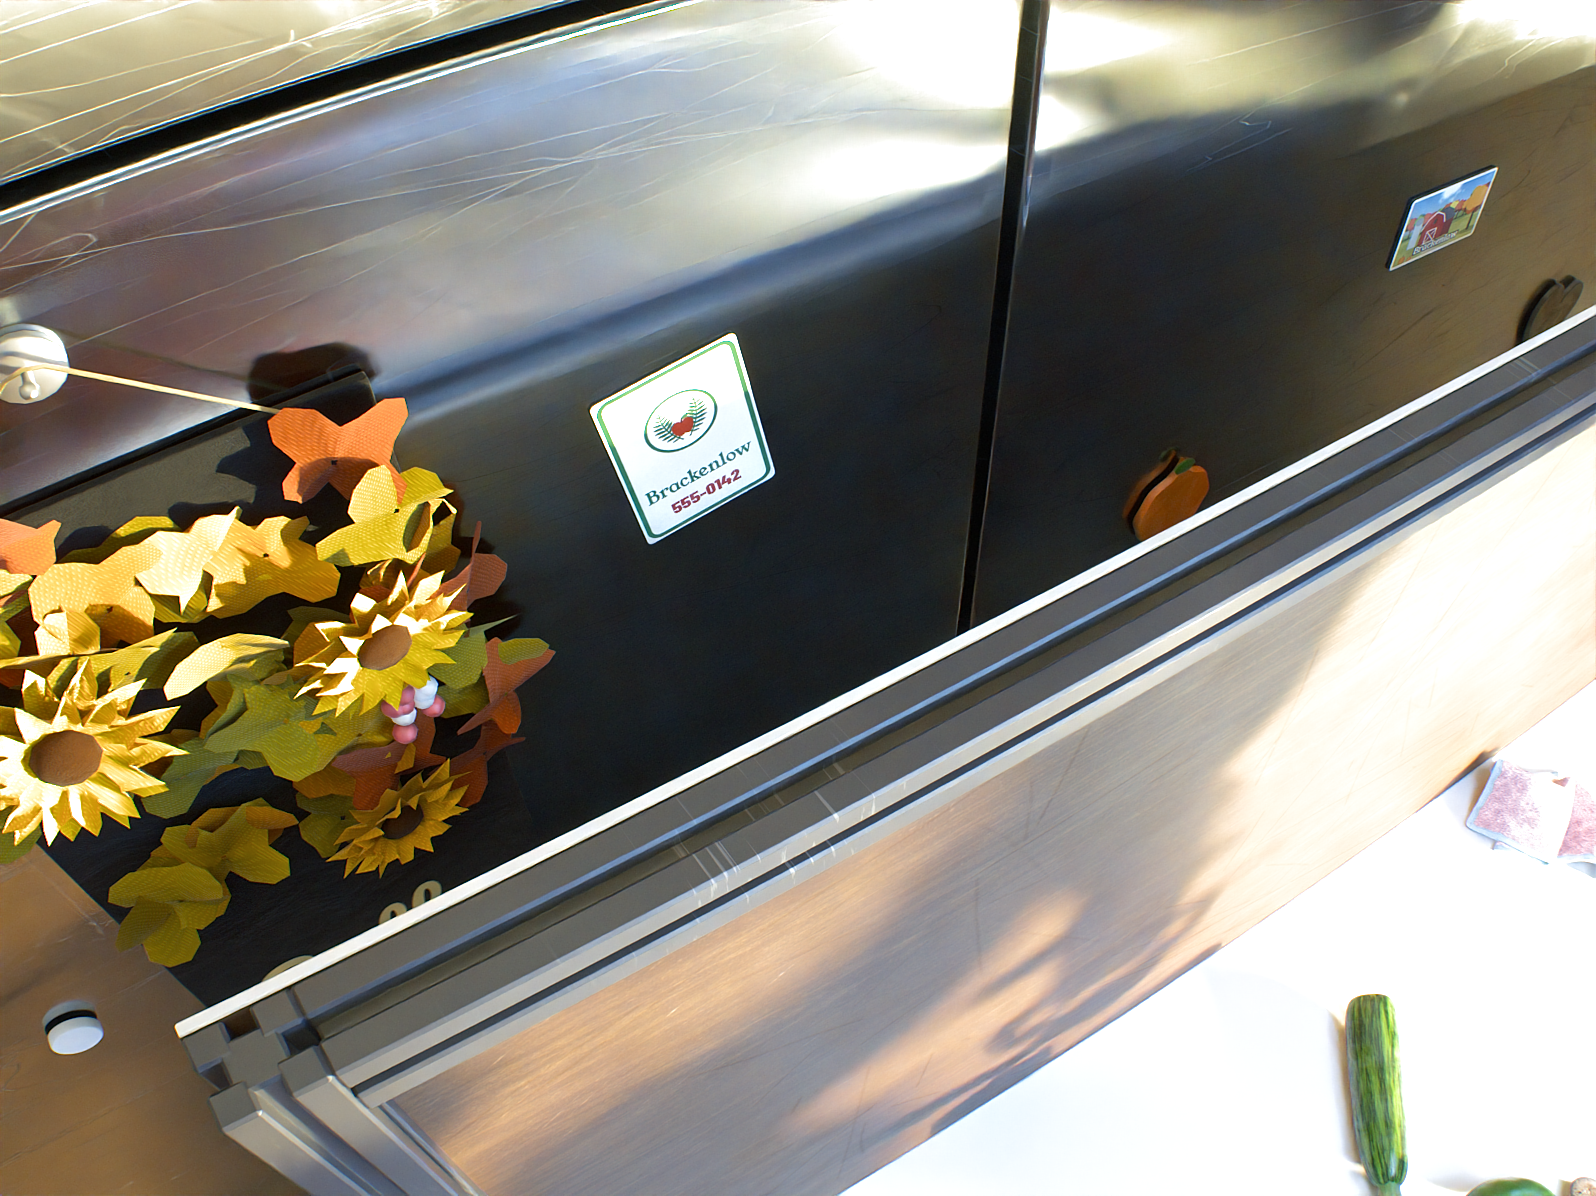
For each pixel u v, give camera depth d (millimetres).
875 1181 1134
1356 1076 1151
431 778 545
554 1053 586
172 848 528
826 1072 834
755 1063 745
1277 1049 1206
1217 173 625
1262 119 615
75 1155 666
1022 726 510
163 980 605
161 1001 615
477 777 585
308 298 408
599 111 420
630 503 559
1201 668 692
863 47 459
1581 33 724
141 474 410
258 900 596
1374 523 574
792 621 692
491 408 482
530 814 682
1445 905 1301
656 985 593
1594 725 1445
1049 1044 1148
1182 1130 1157
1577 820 1337
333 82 372
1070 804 725
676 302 497
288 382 425
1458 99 699
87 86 323
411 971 439
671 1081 693
